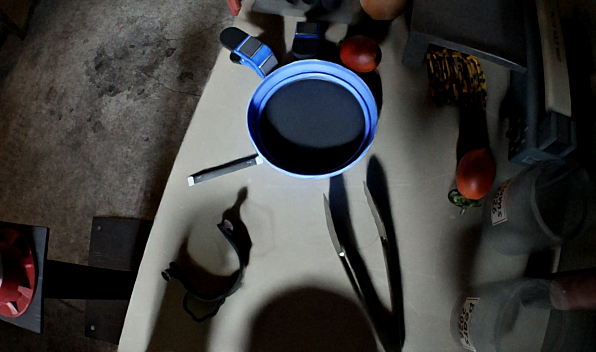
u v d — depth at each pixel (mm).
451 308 442
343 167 499
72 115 1607
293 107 537
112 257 1376
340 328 451
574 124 380
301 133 523
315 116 528
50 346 1297
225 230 465
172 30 1681
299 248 485
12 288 605
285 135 526
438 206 482
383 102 532
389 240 476
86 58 1703
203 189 520
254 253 488
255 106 530
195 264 491
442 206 481
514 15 481
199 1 1720
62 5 1880
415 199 488
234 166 518
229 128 542
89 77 1661
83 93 1637
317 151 515
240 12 605
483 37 472
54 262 784
